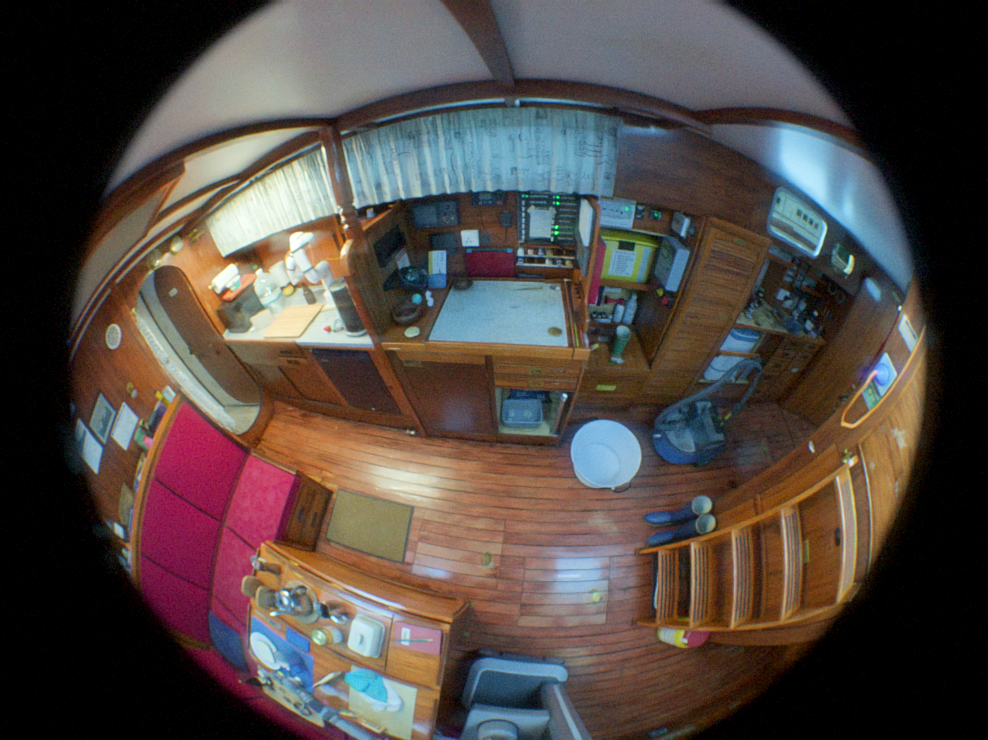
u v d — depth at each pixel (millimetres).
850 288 609
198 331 1227
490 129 741
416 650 447
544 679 562
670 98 367
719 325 1253
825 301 998
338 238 1392
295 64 124
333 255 1488
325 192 939
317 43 97
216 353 1430
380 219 1019
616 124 645
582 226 985
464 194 1159
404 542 1297
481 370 1217
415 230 1326
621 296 1795
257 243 1398
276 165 775
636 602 946
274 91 172
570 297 1322
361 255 914
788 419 1550
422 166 875
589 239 933
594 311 1906
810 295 1195
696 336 1347
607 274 1502
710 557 716
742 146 476
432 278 1425
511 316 1227
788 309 1293
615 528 1306
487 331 1162
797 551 284
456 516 1433
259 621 350
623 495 1446
